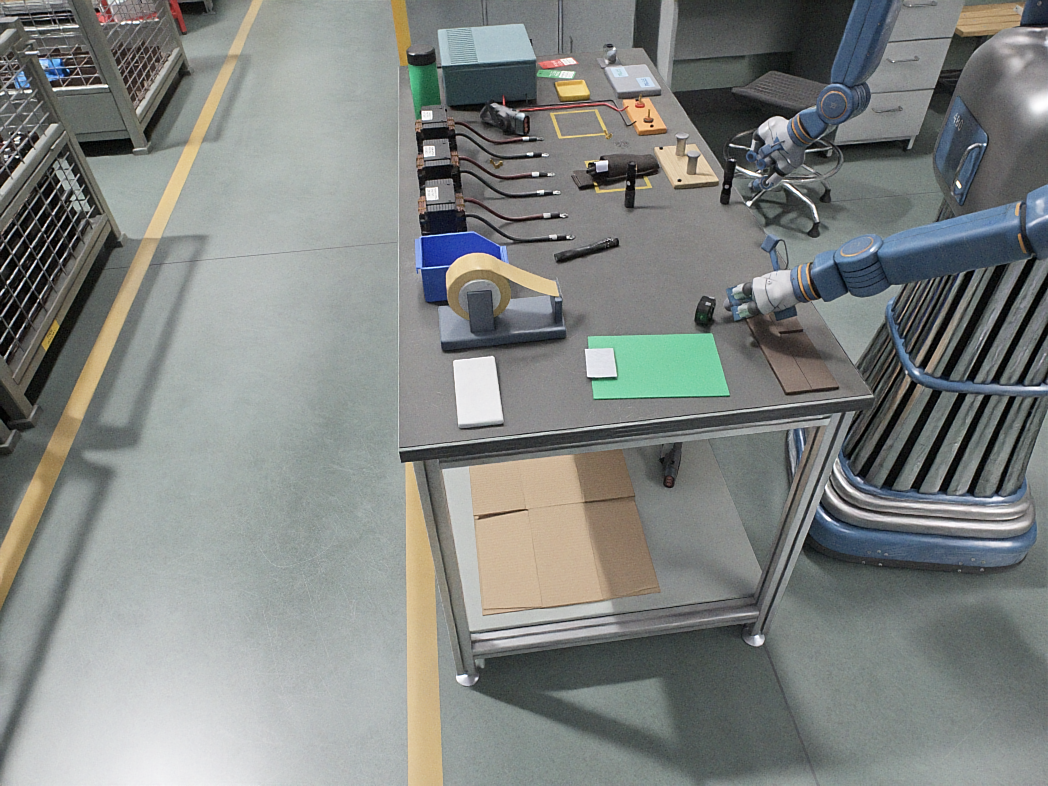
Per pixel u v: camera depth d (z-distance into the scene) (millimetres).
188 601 1815
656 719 1580
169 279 2813
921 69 3090
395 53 4468
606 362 1191
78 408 2316
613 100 1934
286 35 4751
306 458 2142
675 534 1727
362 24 4866
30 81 2529
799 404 1129
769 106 2673
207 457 2155
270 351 2491
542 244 1463
